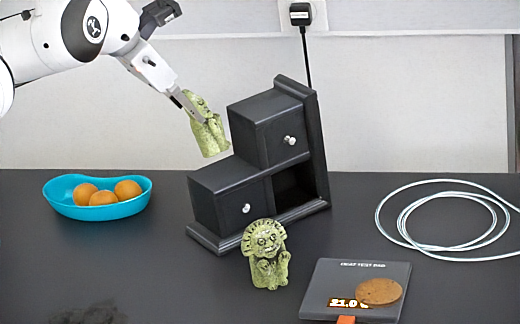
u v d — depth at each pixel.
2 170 2.341
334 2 2.076
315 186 2.070
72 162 2.450
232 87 2.272
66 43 1.567
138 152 2.401
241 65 2.242
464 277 1.859
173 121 2.343
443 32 2.065
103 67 2.307
